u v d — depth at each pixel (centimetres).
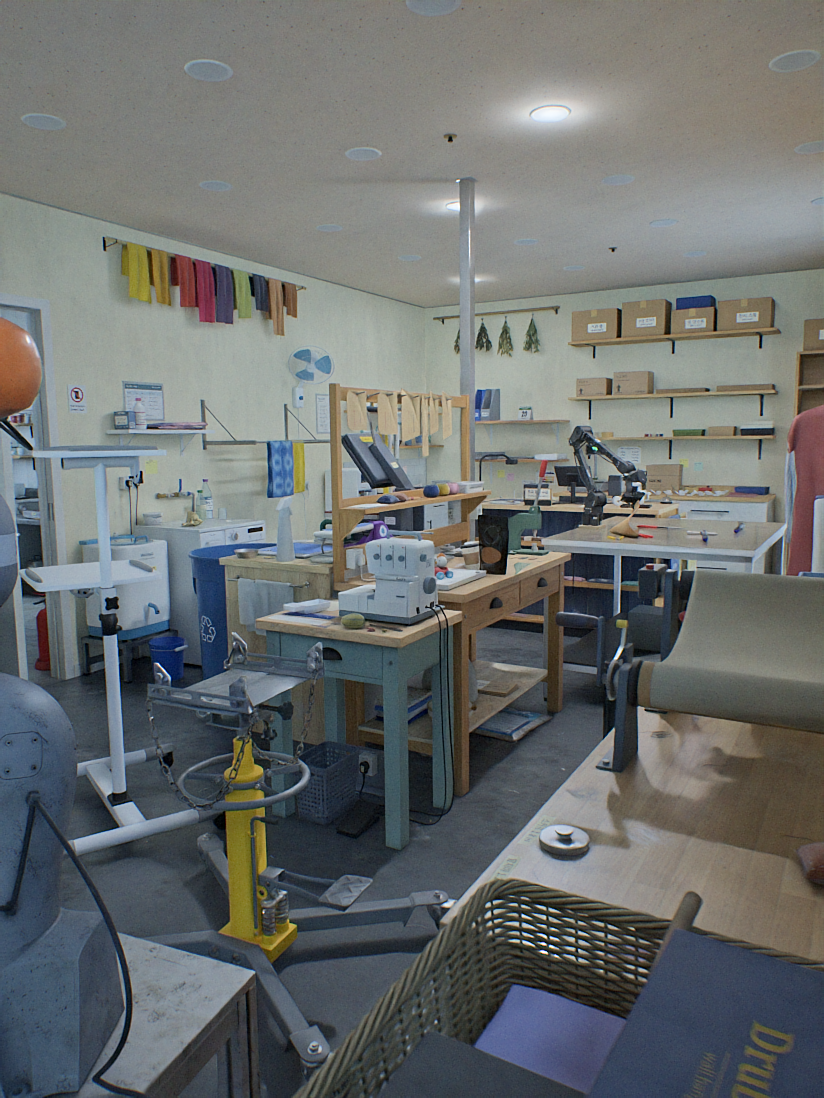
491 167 395.5
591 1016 73.1
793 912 98.7
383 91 307.4
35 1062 87.1
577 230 518.7
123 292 496.3
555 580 395.1
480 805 307.0
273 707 203.8
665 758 146.2
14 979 87.0
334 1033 190.2
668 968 55.6
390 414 350.0
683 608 201.9
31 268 442.3
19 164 383.6
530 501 564.7
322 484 685.3
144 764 349.5
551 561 380.2
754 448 684.0
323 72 290.9
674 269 644.5
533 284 701.3
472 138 356.8
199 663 496.3
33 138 350.9
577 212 476.9
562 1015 73.2
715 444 698.9
